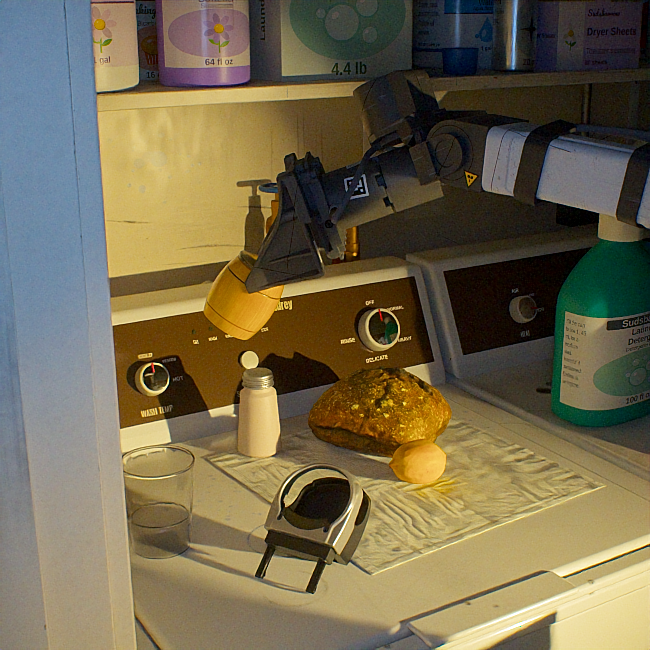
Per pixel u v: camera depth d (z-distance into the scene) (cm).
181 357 139.1
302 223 93.6
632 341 138.3
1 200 52.3
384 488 122.3
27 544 57.9
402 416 128.6
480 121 89.6
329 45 138.4
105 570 62.1
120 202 153.0
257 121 161.1
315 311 149.8
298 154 166.3
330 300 151.3
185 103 124.7
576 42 157.7
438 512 116.4
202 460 130.6
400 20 143.5
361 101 96.0
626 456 132.0
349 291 153.0
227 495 121.2
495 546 109.3
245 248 165.7
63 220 55.4
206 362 140.6
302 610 98.0
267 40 137.3
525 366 165.1
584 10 156.9
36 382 56.9
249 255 100.2
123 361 135.3
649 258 138.8
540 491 121.2
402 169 94.7
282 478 125.1
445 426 135.4
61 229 55.4
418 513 116.2
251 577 103.7
